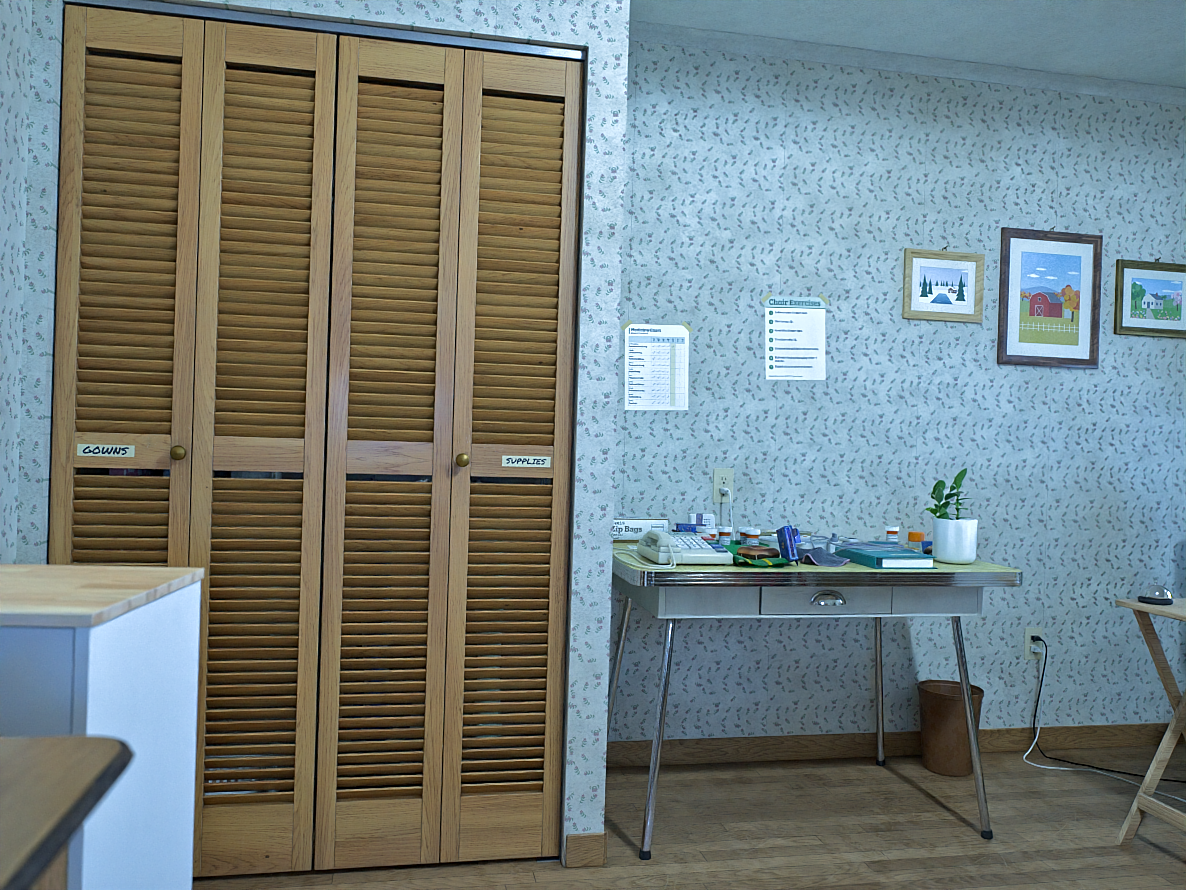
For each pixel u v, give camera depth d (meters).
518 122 2.372
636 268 3.120
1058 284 3.428
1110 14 2.920
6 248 2.018
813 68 3.238
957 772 3.119
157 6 2.192
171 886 1.291
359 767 2.307
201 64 2.216
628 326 3.116
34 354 2.124
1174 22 2.960
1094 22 2.977
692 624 3.171
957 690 3.278
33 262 2.121
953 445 3.358
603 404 2.386
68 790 0.681
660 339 3.138
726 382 3.186
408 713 2.345
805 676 3.254
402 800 2.327
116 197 2.185
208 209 2.222
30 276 2.120
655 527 3.013
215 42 2.222
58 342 2.161
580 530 2.378
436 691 2.340
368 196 2.304
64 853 1.021
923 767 3.204
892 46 3.202
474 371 2.366
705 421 3.173
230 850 2.247
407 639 2.333
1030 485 3.421
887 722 3.317
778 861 2.446
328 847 2.291
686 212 3.153
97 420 2.185
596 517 2.386
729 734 3.201
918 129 3.319
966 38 3.122
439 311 2.332
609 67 2.381
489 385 2.377
